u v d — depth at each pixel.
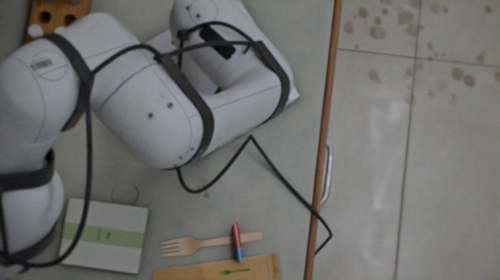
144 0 1.427
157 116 0.931
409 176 2.243
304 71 1.405
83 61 0.912
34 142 0.922
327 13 1.420
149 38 1.416
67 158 1.385
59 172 1.382
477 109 2.270
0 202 0.950
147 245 1.361
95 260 1.346
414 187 2.238
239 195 1.373
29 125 0.900
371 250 2.213
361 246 2.215
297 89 1.400
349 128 2.265
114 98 0.938
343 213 2.229
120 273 1.355
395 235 2.219
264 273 1.350
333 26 1.418
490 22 2.308
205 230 1.364
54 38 0.915
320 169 1.379
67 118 0.926
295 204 1.370
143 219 1.356
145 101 0.933
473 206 2.229
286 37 1.414
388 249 2.213
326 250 2.214
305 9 1.422
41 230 0.992
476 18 2.310
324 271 2.206
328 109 1.395
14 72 0.886
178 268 1.353
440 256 2.209
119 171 1.381
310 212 1.368
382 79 2.286
